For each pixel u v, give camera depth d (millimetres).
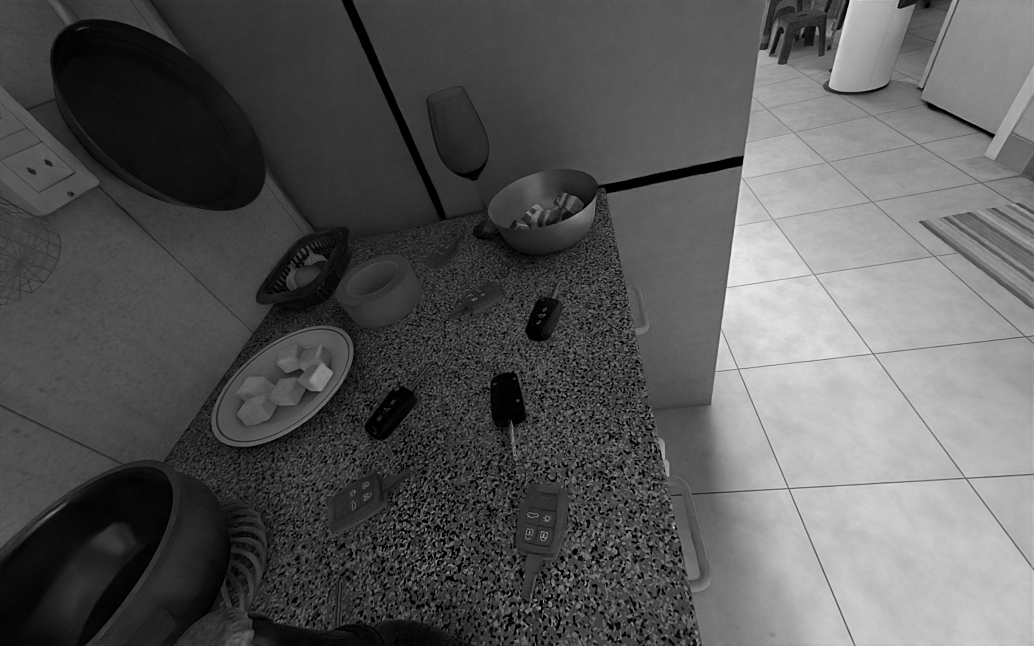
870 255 1556
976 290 1343
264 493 446
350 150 742
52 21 477
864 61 2337
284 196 810
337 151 744
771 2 3159
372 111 692
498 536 355
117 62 532
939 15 2981
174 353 555
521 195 678
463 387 484
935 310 1328
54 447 425
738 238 1807
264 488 451
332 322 645
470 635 309
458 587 334
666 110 675
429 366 514
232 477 473
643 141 712
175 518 315
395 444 450
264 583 376
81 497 365
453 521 374
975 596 848
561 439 405
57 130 466
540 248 585
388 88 666
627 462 373
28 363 416
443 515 380
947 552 907
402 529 380
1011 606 825
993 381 1133
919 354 1238
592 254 604
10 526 387
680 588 298
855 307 1410
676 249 871
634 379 433
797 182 1989
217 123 644
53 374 433
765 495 1073
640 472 363
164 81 584
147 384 518
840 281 1504
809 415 1190
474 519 370
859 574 917
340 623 332
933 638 821
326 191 802
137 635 278
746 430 1204
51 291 441
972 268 1405
